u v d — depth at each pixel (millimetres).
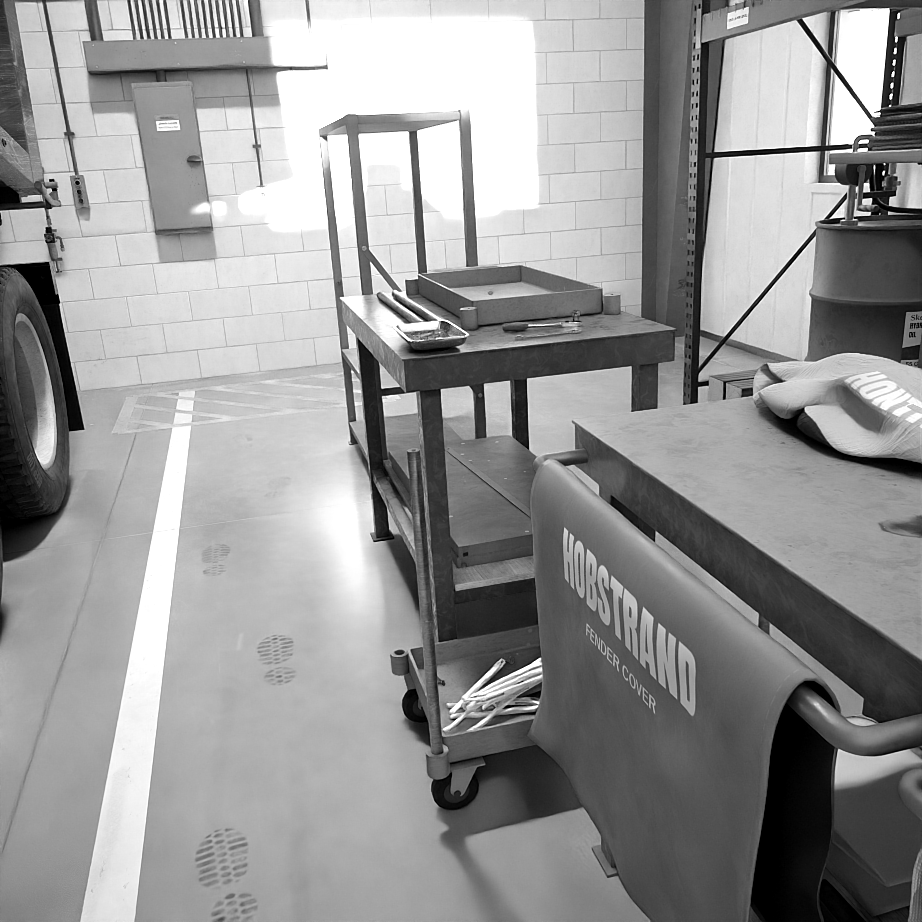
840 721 731
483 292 2910
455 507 2613
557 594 1321
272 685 2421
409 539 2615
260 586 3010
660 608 982
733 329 4427
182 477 4164
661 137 6485
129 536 3505
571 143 6387
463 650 2214
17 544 3492
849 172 3401
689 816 967
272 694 2379
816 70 5015
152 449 4630
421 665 2196
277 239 6072
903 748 719
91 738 2237
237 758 2126
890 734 715
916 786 659
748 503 1089
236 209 5946
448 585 2262
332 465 4206
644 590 1018
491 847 1802
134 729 2263
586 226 6604
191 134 5633
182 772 2088
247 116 5791
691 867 979
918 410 1162
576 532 1210
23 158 3902
